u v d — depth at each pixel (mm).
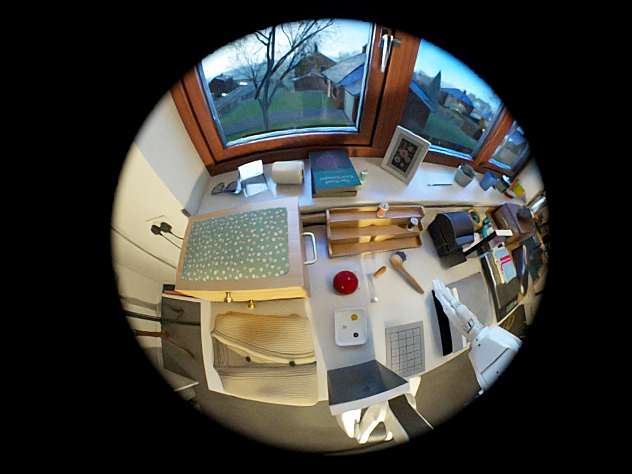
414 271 499
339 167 498
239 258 308
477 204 560
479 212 654
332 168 494
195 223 351
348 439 632
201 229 337
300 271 310
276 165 453
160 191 294
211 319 390
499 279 432
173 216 400
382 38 185
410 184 545
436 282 331
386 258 519
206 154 442
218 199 481
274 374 303
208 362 316
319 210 492
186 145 350
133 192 241
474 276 459
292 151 536
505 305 386
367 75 318
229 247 317
